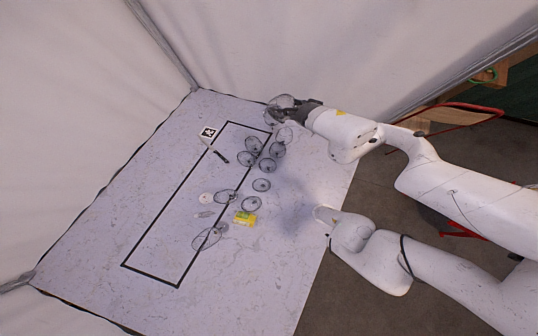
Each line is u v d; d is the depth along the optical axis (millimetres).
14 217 498
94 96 536
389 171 1466
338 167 752
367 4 339
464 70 389
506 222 138
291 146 786
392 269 269
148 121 762
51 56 413
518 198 139
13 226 509
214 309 571
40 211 545
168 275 604
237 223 608
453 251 1252
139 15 513
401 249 274
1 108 387
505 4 279
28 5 353
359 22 375
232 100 876
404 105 575
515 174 1465
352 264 316
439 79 444
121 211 680
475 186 159
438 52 381
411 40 379
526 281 152
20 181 470
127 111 655
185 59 700
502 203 142
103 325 541
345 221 413
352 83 549
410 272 250
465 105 721
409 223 1318
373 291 1162
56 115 473
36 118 444
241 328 554
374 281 273
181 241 643
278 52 517
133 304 574
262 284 597
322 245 642
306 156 769
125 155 735
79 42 445
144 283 595
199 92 893
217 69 707
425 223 1319
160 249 633
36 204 526
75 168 585
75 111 501
